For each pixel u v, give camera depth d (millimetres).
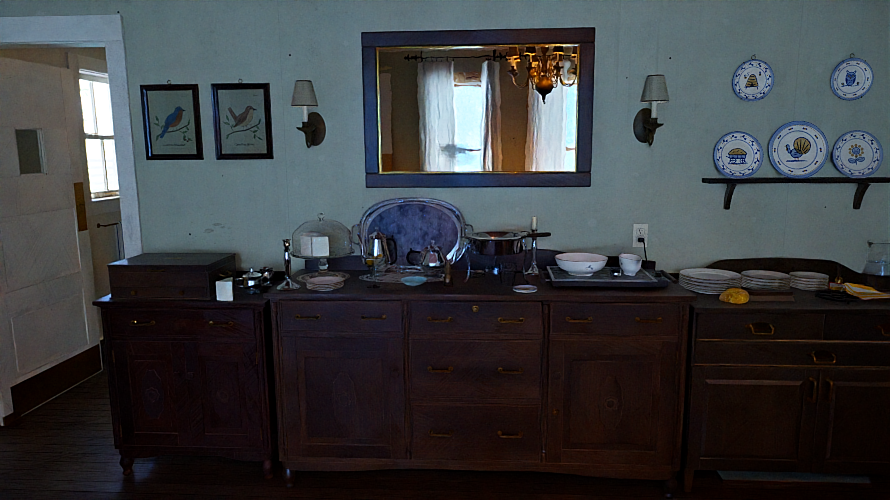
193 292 2685
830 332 2489
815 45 2758
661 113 2847
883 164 2821
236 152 2997
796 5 2736
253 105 2954
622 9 2785
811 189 2859
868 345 2488
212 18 2907
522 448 2605
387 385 2608
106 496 2672
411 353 2565
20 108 3444
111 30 2924
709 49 2789
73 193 3879
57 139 3736
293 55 2911
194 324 2684
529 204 2953
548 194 2940
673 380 2516
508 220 2972
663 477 2593
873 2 2714
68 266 3844
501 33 2802
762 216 2893
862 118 2795
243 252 3083
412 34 2828
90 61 4286
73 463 2957
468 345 2547
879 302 2541
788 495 2636
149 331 2702
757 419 2571
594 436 2580
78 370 3931
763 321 2499
